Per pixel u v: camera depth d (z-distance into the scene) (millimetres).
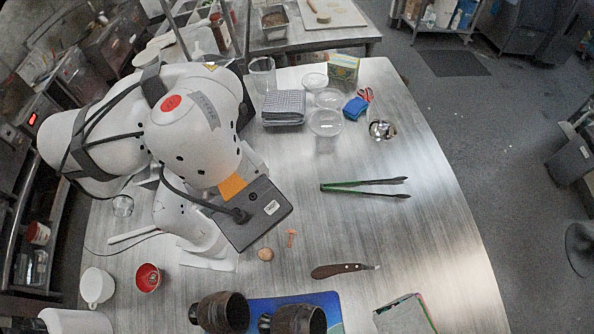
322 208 728
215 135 182
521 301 1164
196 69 200
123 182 307
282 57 1899
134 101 196
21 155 1096
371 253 650
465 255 621
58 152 183
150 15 3384
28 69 1415
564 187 1555
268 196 210
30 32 1437
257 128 904
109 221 724
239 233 196
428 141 838
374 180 748
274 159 827
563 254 1266
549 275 1212
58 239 1519
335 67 978
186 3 1709
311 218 713
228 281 624
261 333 502
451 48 2618
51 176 1661
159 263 649
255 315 573
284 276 629
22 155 1106
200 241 578
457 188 735
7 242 880
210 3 1647
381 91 982
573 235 1307
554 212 1453
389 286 599
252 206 205
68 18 1961
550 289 1158
